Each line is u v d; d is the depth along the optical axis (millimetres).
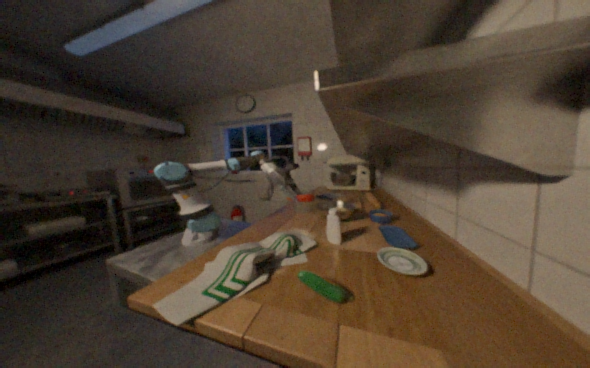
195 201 485
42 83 1163
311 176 1843
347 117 262
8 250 1352
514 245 220
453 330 203
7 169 1355
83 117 1663
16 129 1394
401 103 196
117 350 190
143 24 963
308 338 198
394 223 585
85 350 191
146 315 258
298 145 1801
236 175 2145
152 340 200
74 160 1682
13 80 1033
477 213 284
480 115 176
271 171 591
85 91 1388
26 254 1332
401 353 180
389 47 412
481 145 178
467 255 287
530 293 200
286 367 187
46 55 1269
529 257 202
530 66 135
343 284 286
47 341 202
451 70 138
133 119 1583
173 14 909
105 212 1885
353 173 1704
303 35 1139
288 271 326
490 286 238
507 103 168
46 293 1105
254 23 1036
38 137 1492
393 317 222
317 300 253
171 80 1662
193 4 856
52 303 1018
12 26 1015
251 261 297
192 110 2251
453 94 181
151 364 175
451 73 142
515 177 217
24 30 1045
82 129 1736
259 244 433
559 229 172
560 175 163
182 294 273
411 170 599
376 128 343
